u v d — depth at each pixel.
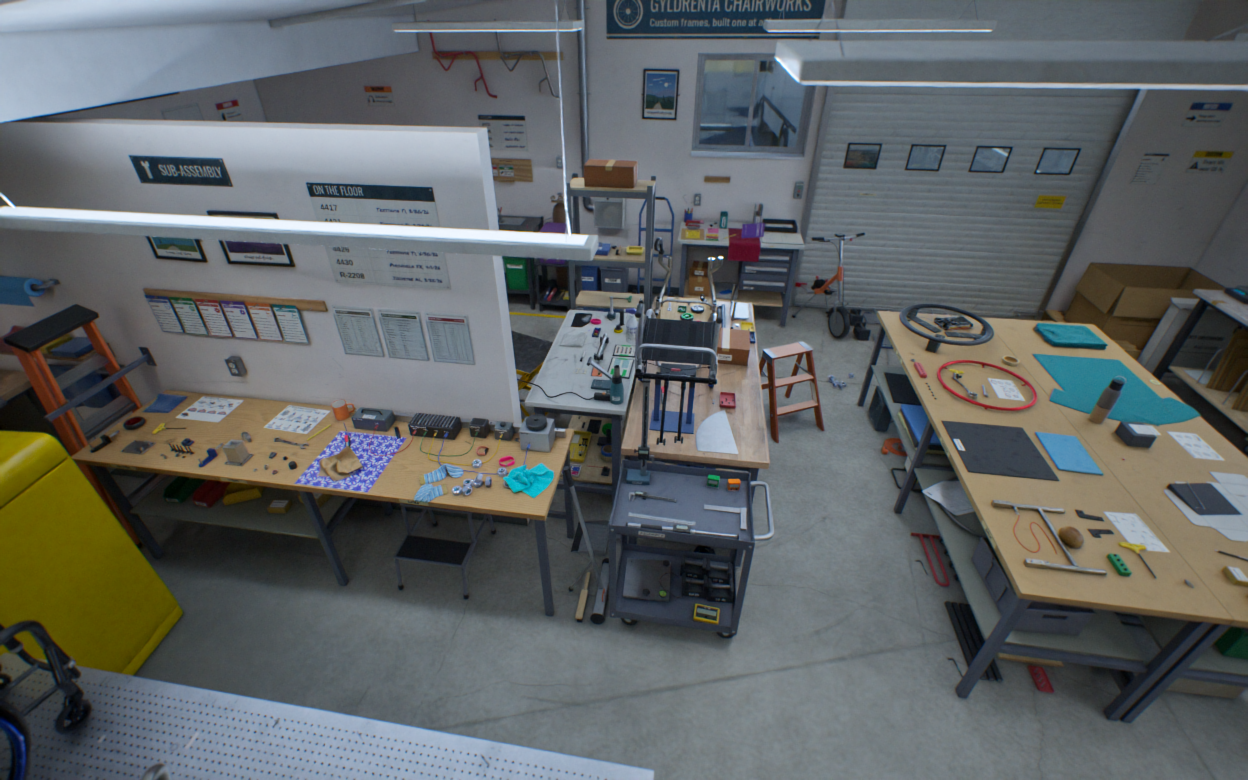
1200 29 4.511
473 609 3.171
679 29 5.082
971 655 2.917
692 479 2.900
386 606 3.191
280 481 2.819
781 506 3.796
